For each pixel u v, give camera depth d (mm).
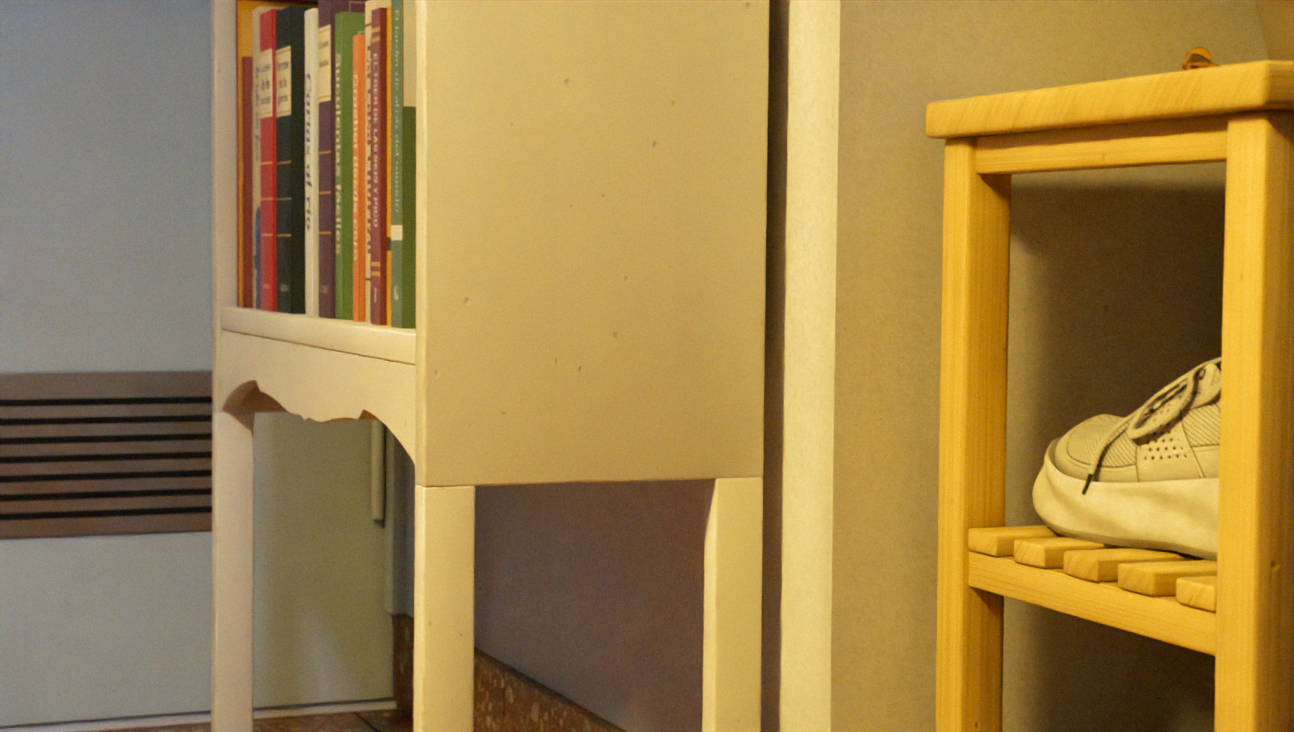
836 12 1235
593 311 1250
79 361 1934
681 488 1449
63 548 1937
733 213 1278
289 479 2005
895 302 1253
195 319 1967
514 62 1226
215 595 1768
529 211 1234
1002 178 1215
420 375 1223
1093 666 1313
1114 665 1318
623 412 1260
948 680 1234
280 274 1611
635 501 1525
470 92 1218
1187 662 1336
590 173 1245
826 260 1250
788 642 1301
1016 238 1279
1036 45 1277
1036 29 1276
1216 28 1319
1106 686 1316
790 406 1295
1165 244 1315
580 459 1252
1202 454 1114
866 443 1251
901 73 1247
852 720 1257
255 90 1676
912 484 1263
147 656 1968
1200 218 1323
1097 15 1290
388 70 1349
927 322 1261
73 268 1928
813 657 1271
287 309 1592
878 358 1251
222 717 1773
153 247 1951
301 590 2014
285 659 2013
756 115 1280
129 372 1946
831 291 1244
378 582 2040
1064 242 1290
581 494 1624
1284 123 977
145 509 1957
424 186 1212
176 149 1954
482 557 1847
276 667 2010
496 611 1814
